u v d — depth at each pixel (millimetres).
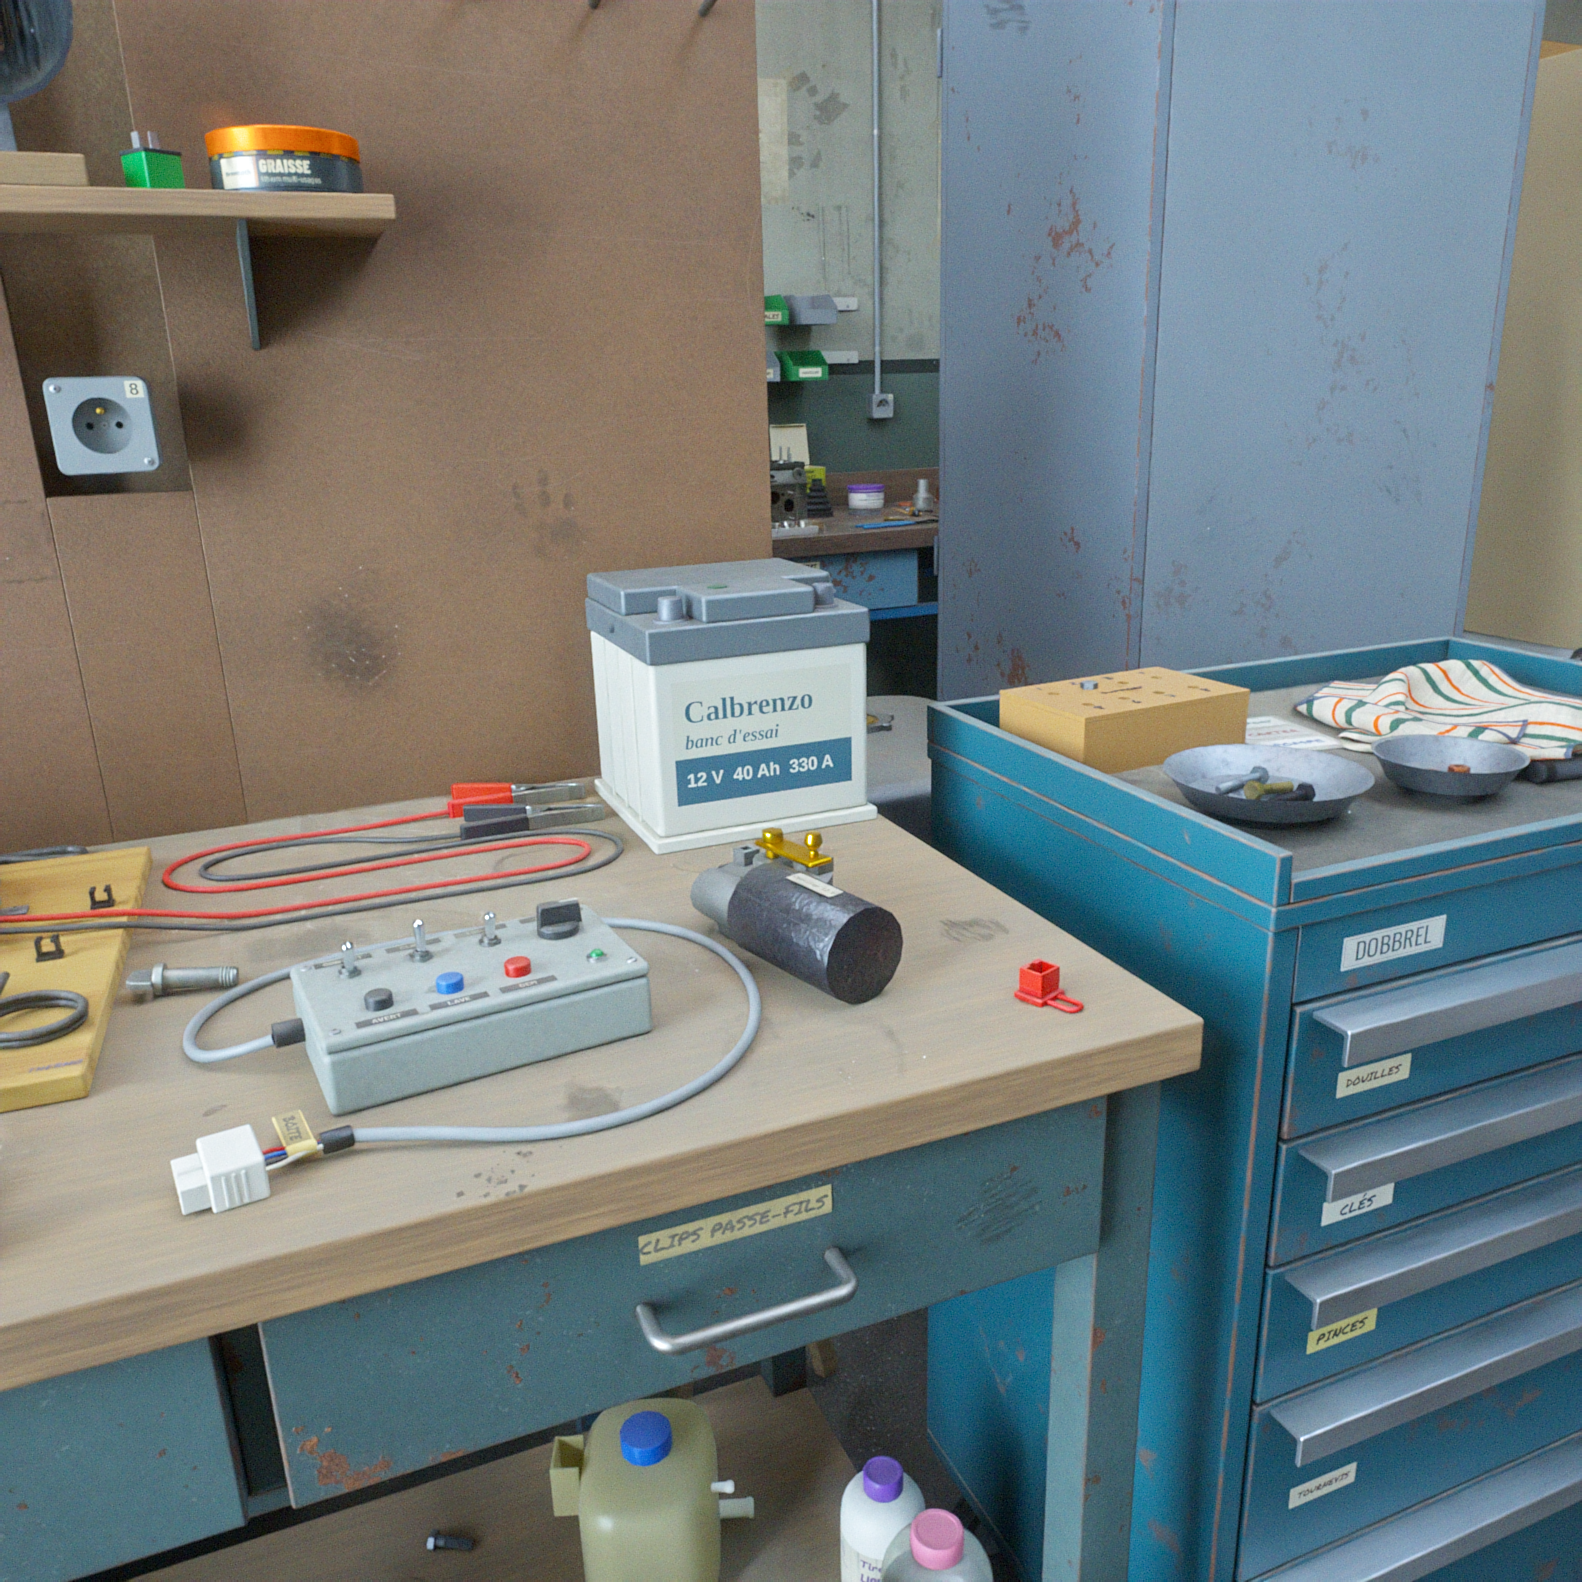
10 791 996
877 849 969
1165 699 1035
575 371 1073
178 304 951
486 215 1015
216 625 1021
